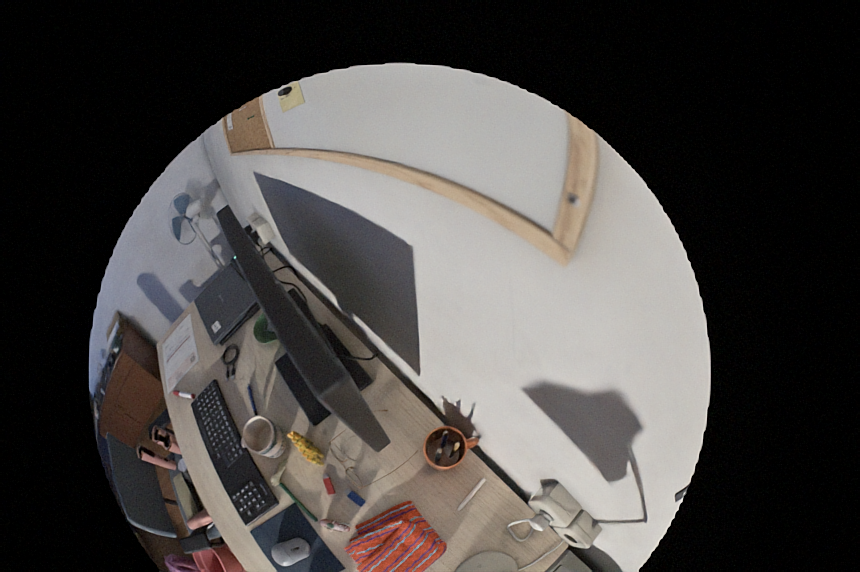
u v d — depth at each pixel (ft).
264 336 2.557
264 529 1.841
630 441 0.601
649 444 0.512
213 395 2.336
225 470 2.023
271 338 2.543
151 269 3.660
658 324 0.340
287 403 2.292
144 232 2.703
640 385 0.478
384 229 0.997
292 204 1.537
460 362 1.323
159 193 2.236
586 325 0.558
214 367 2.535
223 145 1.574
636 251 0.298
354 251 1.372
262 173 1.486
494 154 0.375
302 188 1.235
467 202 0.525
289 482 2.016
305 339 0.858
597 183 0.267
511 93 0.173
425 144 0.470
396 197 0.786
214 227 4.518
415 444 2.068
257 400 2.330
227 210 1.365
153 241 3.198
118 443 1.826
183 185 2.822
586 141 0.165
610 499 0.853
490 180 0.444
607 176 0.228
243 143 1.129
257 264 1.038
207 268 5.153
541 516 1.251
